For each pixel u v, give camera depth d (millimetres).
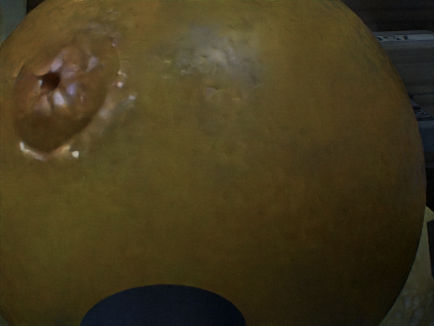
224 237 101
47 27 114
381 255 113
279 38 108
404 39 271
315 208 104
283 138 102
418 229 125
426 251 262
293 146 103
